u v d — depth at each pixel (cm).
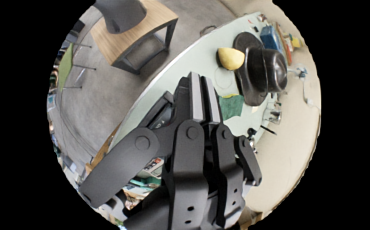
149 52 73.9
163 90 17.4
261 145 39.1
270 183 14.4
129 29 22.4
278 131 32.3
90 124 68.9
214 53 18.0
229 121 25.4
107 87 69.3
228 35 17.3
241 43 18.2
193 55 16.9
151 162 19.8
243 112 26.7
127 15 13.9
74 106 50.3
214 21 77.4
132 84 78.5
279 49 16.2
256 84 21.3
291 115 25.9
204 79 5.5
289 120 26.5
